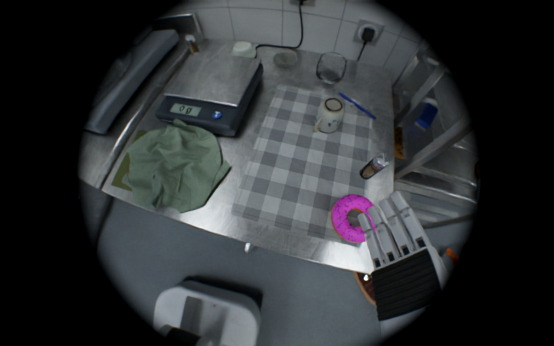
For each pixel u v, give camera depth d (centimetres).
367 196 40.9
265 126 48.2
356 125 48.4
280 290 107.7
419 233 18.1
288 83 54.5
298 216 39.1
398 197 22.4
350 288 107.6
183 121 44.2
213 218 39.0
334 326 99.0
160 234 119.9
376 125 48.6
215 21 60.0
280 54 57.2
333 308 103.2
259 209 39.7
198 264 113.1
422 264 15.3
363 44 55.6
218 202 40.4
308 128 47.9
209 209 39.8
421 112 53.0
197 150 43.2
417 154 39.6
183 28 61.5
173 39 56.8
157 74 54.6
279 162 44.1
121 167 43.5
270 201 40.4
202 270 111.7
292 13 52.3
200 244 118.0
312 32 56.9
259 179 42.4
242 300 78.9
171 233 120.4
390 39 50.7
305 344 95.0
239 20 58.3
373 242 22.8
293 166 43.6
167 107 44.9
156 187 39.7
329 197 40.8
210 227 38.3
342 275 110.8
